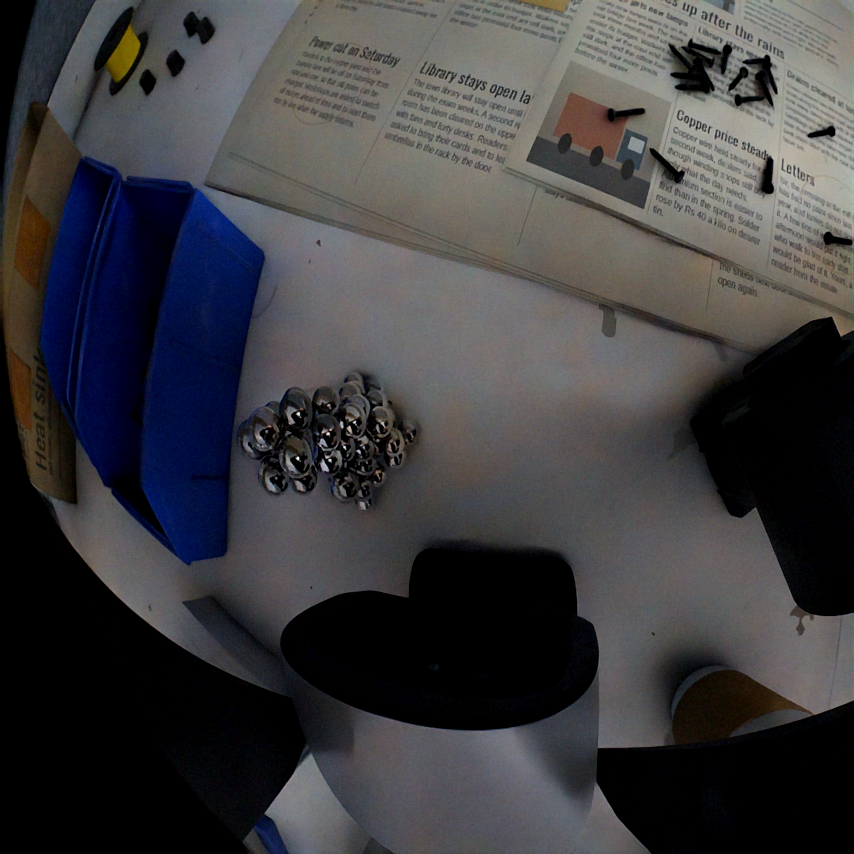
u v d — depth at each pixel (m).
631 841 0.123
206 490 0.127
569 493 0.196
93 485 0.090
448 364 0.206
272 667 0.112
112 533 0.088
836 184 0.290
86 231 0.119
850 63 0.353
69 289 0.098
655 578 0.188
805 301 0.254
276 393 0.176
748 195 0.269
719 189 0.267
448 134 0.245
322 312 0.198
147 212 0.144
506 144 0.250
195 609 0.097
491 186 0.239
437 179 0.234
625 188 0.253
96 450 0.079
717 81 0.299
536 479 0.195
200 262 0.137
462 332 0.213
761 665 0.177
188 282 0.128
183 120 0.208
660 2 0.319
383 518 0.171
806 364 0.113
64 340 0.087
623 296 0.232
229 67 0.233
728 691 0.137
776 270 0.255
